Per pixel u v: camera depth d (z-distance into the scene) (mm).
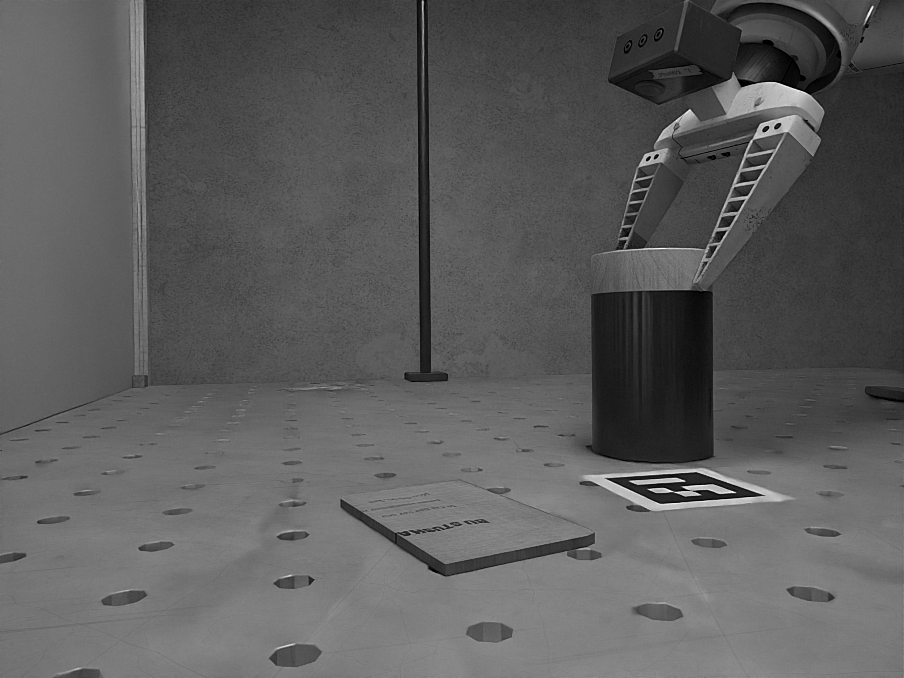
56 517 296
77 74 746
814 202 1941
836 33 420
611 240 1792
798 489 332
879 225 1995
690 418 400
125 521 287
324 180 1616
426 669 159
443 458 421
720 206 1869
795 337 1928
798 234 1929
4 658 167
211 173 1555
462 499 302
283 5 1591
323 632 179
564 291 1762
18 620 189
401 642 173
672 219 1834
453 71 1689
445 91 1684
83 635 179
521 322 1734
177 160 1538
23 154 591
